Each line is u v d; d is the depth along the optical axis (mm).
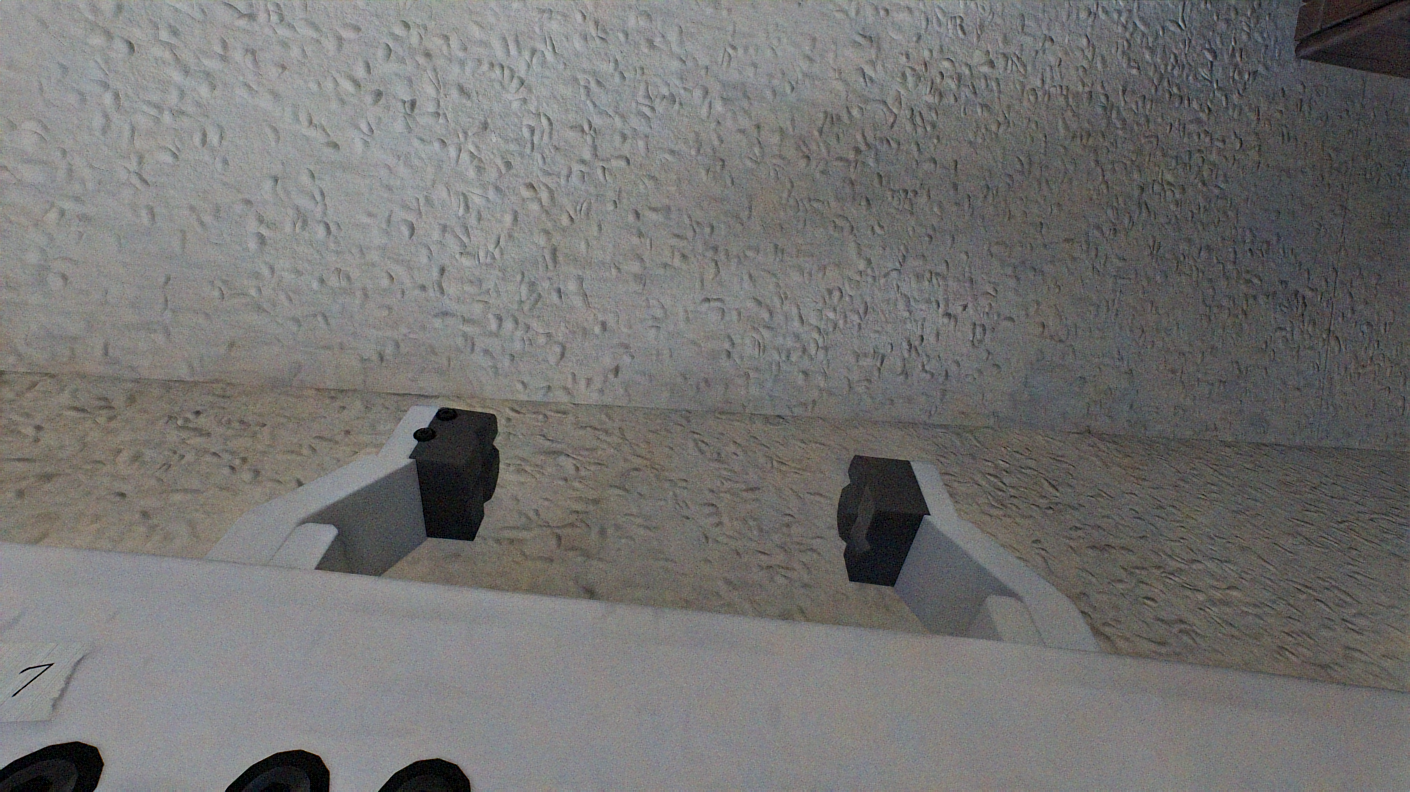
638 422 219
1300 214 317
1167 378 298
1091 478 252
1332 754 70
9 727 58
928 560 108
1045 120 271
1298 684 78
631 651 70
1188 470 275
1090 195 280
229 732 59
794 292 242
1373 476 309
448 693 64
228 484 159
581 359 221
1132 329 291
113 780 55
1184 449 292
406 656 66
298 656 65
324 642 67
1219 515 248
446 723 61
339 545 90
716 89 230
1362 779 68
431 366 207
